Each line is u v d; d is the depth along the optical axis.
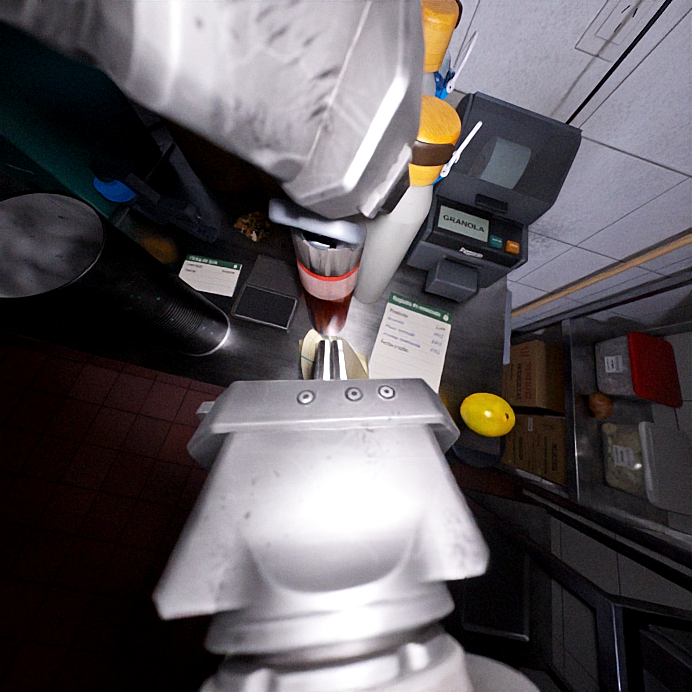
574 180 0.465
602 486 0.701
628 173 0.433
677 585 0.662
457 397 0.365
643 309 0.777
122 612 0.869
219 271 0.363
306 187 0.063
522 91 0.366
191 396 1.099
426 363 0.372
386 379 0.089
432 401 0.080
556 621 0.915
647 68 0.316
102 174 0.293
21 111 0.245
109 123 0.321
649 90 0.334
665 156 0.397
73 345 0.307
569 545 0.939
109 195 0.313
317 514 0.050
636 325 0.870
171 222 0.351
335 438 0.067
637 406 0.797
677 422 0.743
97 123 0.309
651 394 0.676
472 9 0.306
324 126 0.054
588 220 0.535
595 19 0.288
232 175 0.365
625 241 0.562
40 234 0.172
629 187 0.454
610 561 0.810
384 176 0.066
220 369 0.326
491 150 0.309
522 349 1.105
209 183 0.388
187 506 0.984
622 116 0.365
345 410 0.074
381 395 0.081
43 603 0.846
